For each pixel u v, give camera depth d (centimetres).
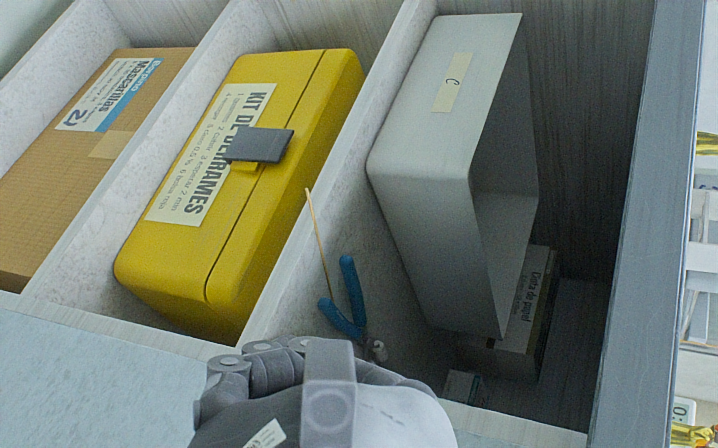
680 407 82.1
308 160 62.1
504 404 97.7
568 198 88.7
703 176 77.2
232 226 57.4
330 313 50.6
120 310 62.2
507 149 80.2
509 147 79.8
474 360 95.9
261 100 66.8
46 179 73.0
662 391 28.1
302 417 15.8
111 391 40.2
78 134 77.3
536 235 99.5
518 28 64.5
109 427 38.5
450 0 66.8
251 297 55.9
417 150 53.9
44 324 45.7
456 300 69.6
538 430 32.8
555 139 79.4
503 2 64.8
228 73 72.5
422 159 53.0
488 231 85.4
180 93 66.2
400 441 17.3
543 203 91.7
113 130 75.5
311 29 77.6
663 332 29.7
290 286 46.1
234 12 72.7
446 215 56.4
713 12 68.8
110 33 88.5
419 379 78.4
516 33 65.1
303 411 15.7
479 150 82.3
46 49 79.6
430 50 62.6
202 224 58.8
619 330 30.4
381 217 60.5
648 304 30.7
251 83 69.6
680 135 36.3
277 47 81.6
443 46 62.4
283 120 63.8
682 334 81.1
